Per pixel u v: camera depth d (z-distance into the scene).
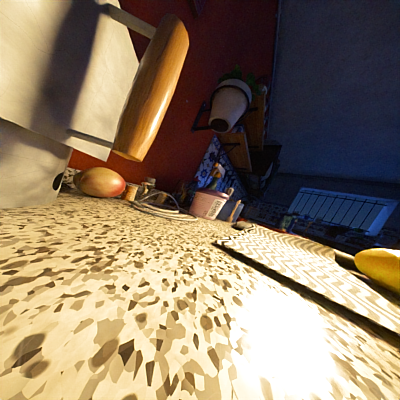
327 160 1.717
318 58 0.729
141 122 0.095
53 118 0.086
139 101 0.091
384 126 1.023
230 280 0.086
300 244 0.246
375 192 1.913
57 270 0.057
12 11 0.055
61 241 0.078
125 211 0.190
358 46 0.643
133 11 0.232
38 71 0.070
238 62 0.522
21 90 0.067
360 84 0.795
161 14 0.264
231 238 0.186
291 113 1.140
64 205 0.143
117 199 0.269
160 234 0.135
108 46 0.099
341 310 0.087
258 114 0.669
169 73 0.095
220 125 0.415
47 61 0.072
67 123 0.096
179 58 0.097
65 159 0.136
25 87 0.068
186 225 0.207
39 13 0.062
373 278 0.160
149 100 0.093
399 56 0.639
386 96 0.820
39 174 0.112
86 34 0.083
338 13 0.564
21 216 0.094
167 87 0.098
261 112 0.651
